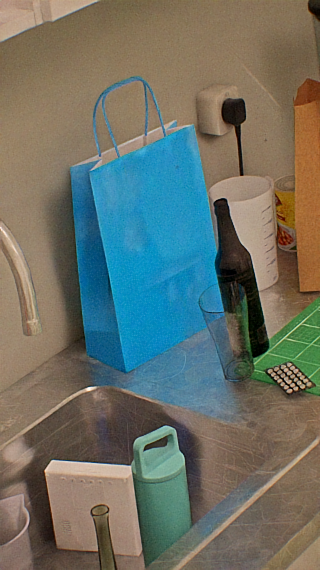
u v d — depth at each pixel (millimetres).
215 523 1815
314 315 2284
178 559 1758
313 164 2304
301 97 2368
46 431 2132
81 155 2302
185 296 2270
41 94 2213
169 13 2420
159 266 2225
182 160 2233
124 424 2181
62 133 2261
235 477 2053
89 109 2301
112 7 2309
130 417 2167
